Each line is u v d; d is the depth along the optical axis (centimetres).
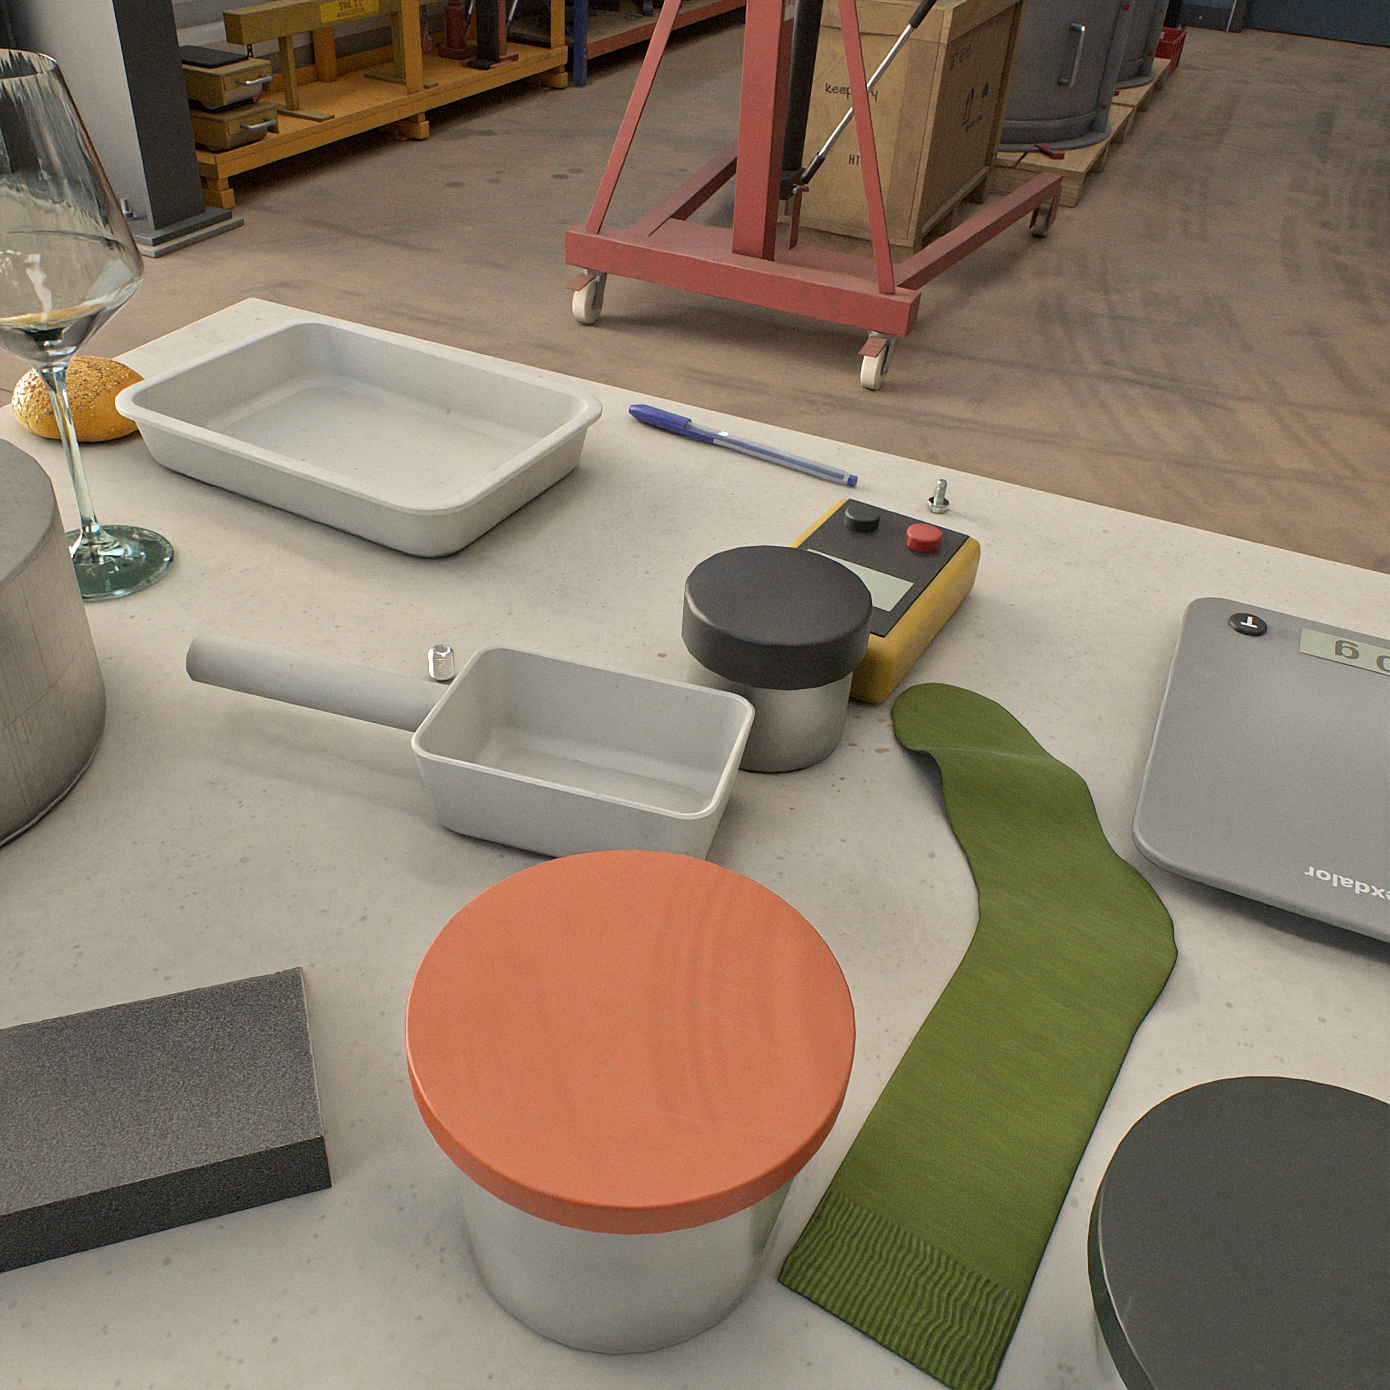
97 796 51.7
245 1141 36.9
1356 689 60.5
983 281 356.2
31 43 327.9
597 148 440.8
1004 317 334.5
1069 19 413.8
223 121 351.5
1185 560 73.0
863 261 308.0
